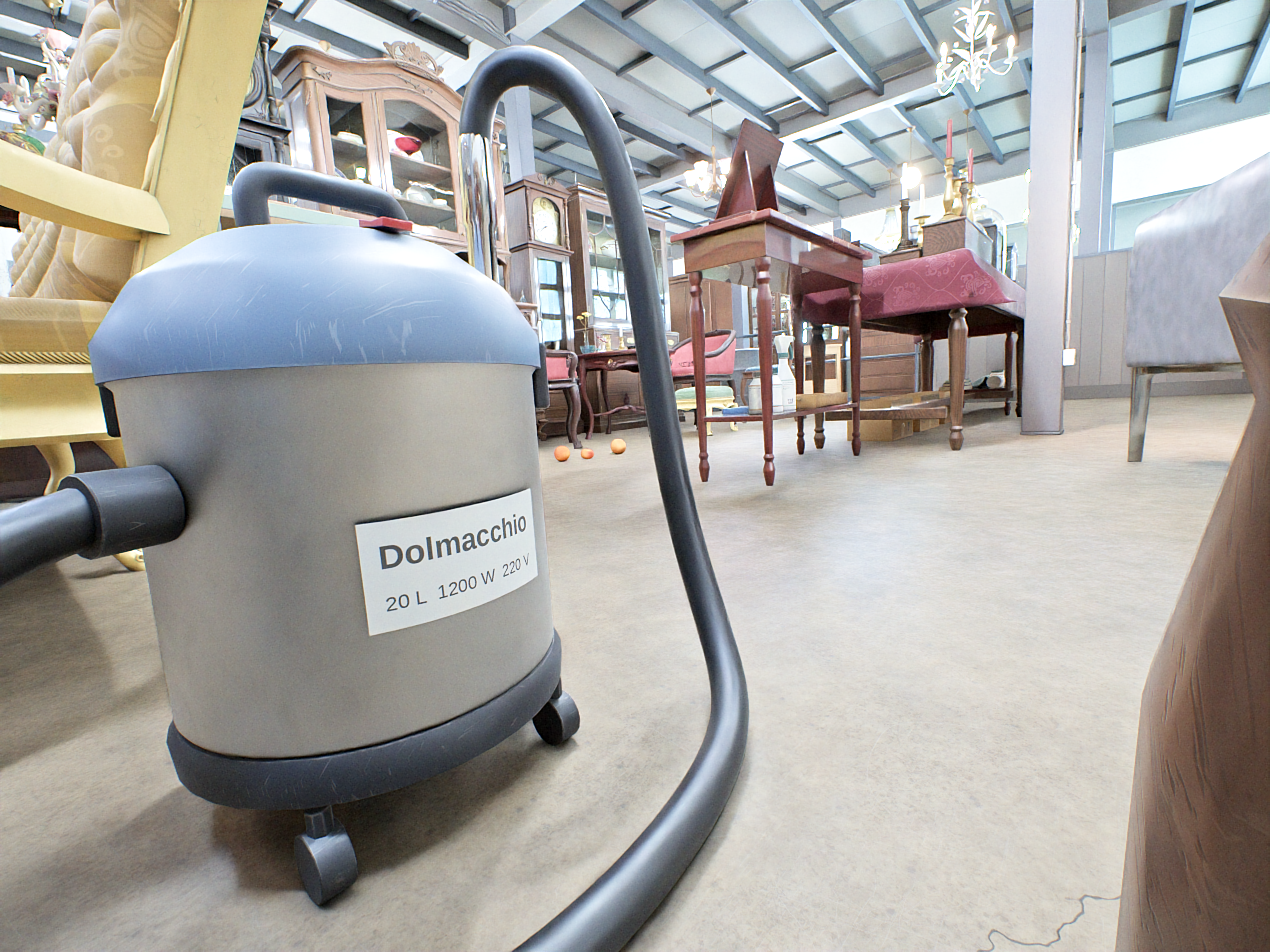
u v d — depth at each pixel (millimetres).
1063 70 2456
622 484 1988
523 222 4369
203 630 351
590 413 4155
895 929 323
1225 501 96
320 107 3192
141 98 621
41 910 372
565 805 438
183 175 617
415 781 374
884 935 320
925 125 7181
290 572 341
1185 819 104
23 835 442
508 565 418
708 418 1883
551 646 498
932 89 5852
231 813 452
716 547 1124
